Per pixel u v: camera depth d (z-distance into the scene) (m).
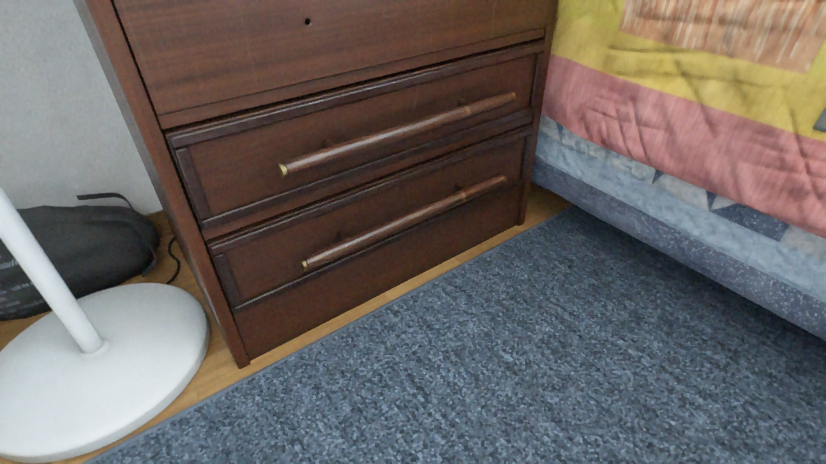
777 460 0.534
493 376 0.638
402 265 0.778
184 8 0.410
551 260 0.838
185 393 0.633
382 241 0.706
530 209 0.984
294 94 0.513
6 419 0.573
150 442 0.571
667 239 0.710
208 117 0.469
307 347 0.687
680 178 0.626
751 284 0.629
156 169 0.462
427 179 0.705
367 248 0.693
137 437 0.577
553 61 0.746
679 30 0.556
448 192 0.749
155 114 0.444
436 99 0.638
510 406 0.599
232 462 0.548
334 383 0.635
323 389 0.627
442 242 0.814
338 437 0.570
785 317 0.612
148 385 0.609
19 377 0.623
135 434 0.585
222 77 0.457
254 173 0.527
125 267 0.800
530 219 0.953
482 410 0.596
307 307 0.691
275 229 0.575
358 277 0.727
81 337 0.626
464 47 0.626
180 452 0.560
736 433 0.562
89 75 0.740
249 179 0.527
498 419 0.585
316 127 0.547
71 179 0.794
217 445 0.566
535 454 0.547
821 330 0.579
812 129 0.478
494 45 0.657
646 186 0.708
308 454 0.554
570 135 0.795
